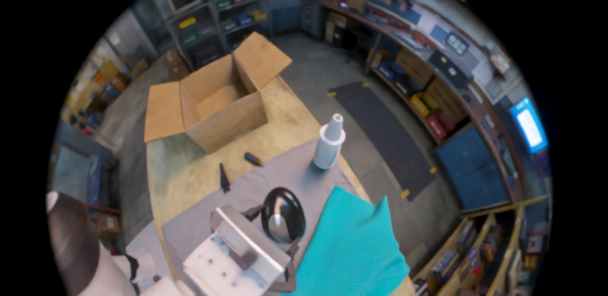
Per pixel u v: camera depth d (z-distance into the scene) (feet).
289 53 6.031
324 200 1.275
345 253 0.988
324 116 5.007
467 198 3.769
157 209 1.251
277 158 1.358
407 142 4.827
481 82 2.231
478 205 3.332
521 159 1.804
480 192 3.133
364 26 5.058
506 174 2.018
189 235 1.198
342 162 1.356
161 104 0.935
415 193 4.392
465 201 3.896
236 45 5.543
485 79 2.001
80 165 2.549
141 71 7.052
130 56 4.586
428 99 4.548
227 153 1.378
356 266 0.900
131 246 1.671
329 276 0.932
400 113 5.165
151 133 0.812
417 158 4.687
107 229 3.319
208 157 1.372
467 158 3.275
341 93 5.286
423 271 3.438
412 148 4.775
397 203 4.331
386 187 4.444
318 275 0.966
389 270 1.113
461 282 2.185
